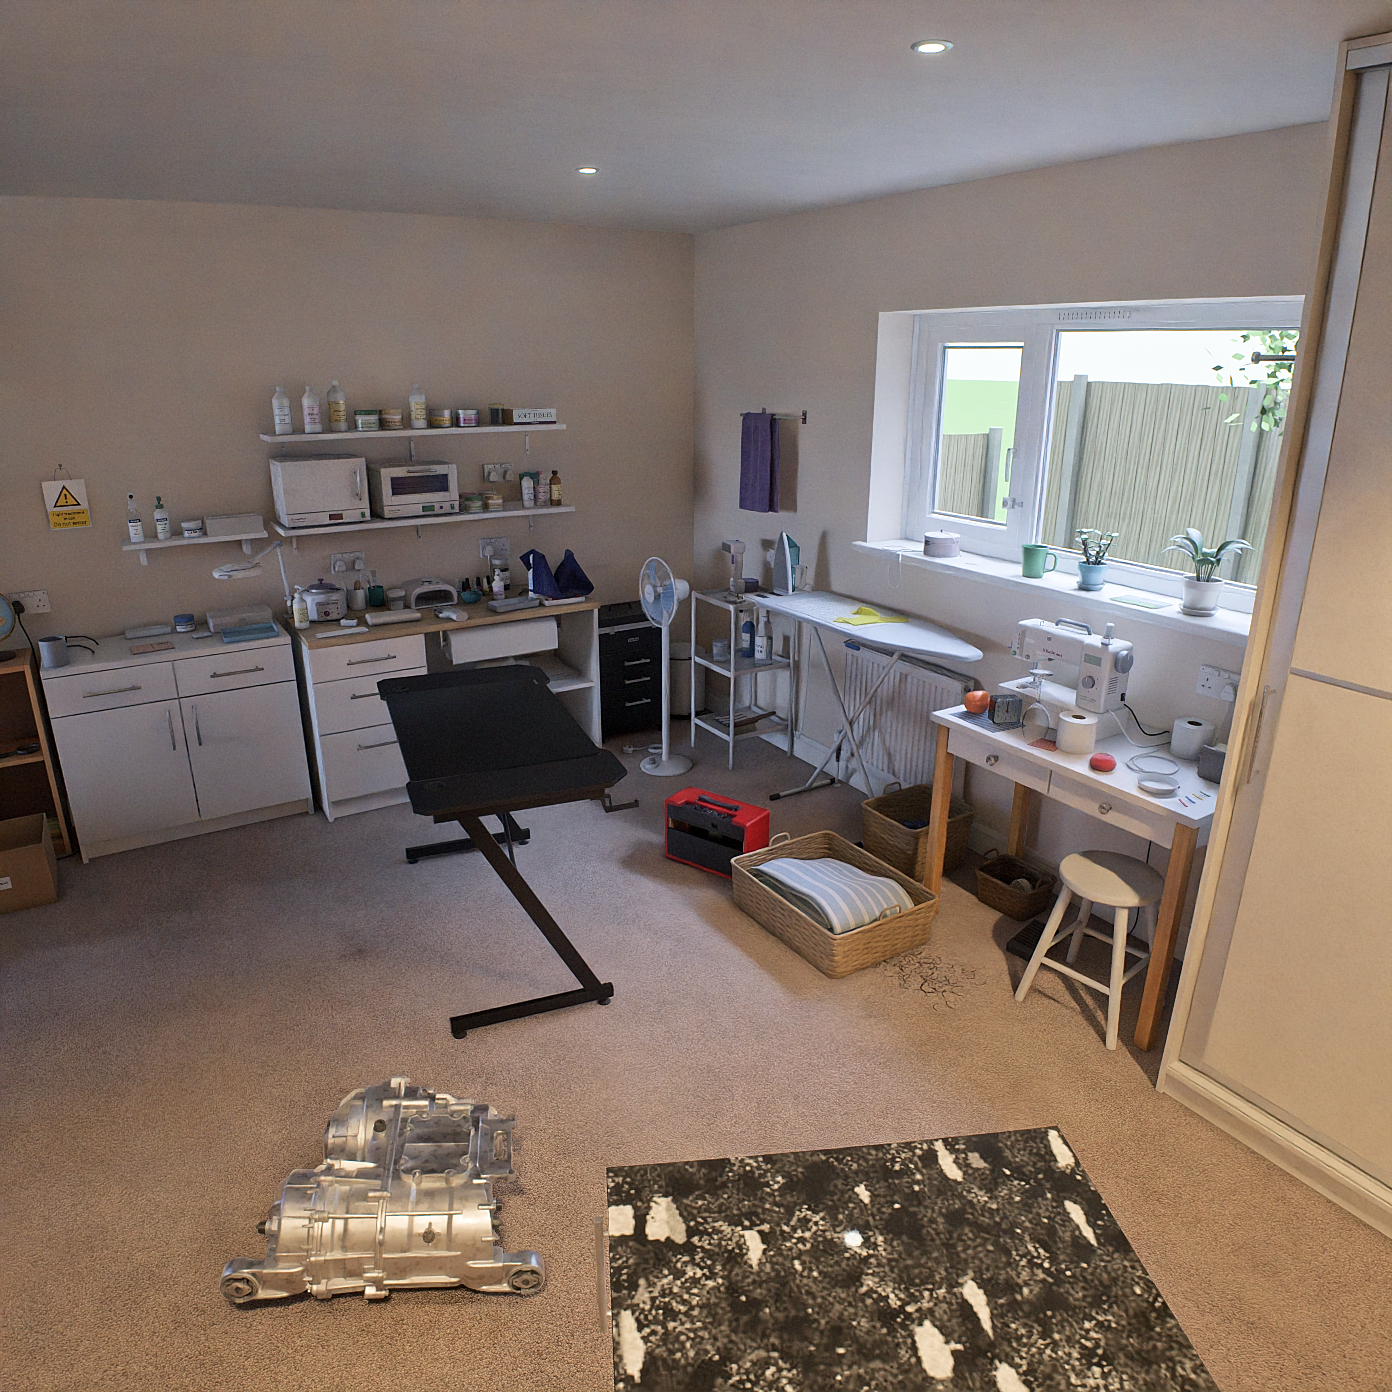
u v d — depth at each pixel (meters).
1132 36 1.804
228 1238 2.085
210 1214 2.146
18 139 2.519
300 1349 1.839
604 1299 1.219
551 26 1.812
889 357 3.904
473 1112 2.228
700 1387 0.923
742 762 4.713
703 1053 2.709
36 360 3.505
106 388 3.655
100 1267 1.996
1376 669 1.962
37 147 2.624
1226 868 2.326
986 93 2.240
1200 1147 2.346
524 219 4.286
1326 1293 1.936
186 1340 1.845
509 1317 1.922
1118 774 2.705
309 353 4.015
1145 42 1.835
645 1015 2.870
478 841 2.603
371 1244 1.856
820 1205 1.139
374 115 2.448
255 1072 2.606
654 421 4.969
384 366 4.192
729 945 3.223
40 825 3.588
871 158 2.996
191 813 3.856
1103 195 2.904
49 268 3.444
